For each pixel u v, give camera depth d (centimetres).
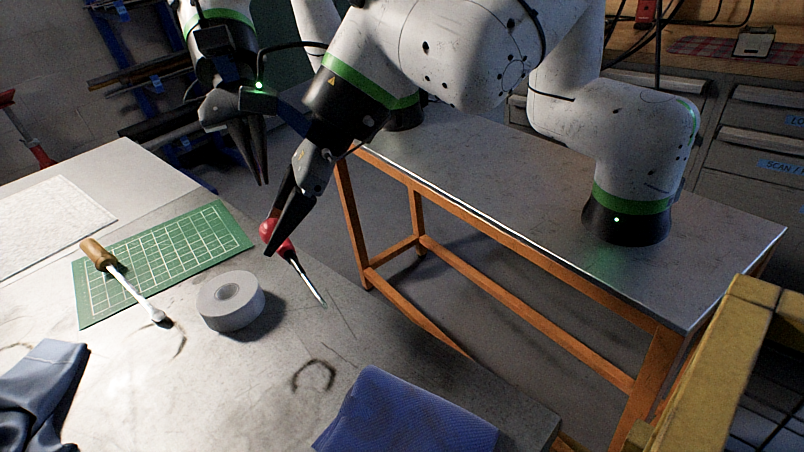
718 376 23.4
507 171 102.4
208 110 60.3
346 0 337.7
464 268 171.1
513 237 86.5
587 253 77.9
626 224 76.2
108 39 238.6
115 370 61.9
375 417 49.4
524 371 148.0
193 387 58.0
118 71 243.1
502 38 39.1
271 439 50.9
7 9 211.3
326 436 49.5
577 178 96.5
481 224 93.2
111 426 55.0
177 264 78.9
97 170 115.5
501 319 166.3
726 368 23.7
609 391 138.7
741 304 26.8
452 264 176.6
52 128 240.6
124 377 60.8
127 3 212.7
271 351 61.0
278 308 67.4
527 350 154.2
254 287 66.2
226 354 61.6
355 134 50.8
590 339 154.5
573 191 92.9
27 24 218.3
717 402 22.4
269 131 330.0
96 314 71.2
